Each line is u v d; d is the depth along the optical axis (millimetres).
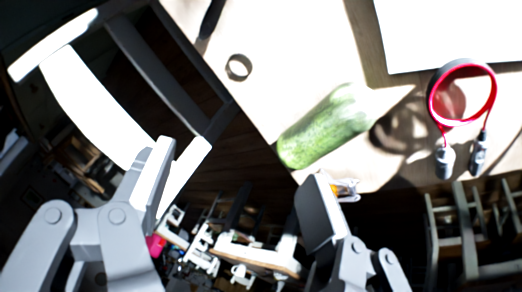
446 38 124
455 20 110
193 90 1344
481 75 131
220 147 1725
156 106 1619
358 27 159
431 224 1104
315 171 328
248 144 1568
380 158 260
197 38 222
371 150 256
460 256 953
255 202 2293
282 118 271
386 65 173
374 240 2107
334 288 55
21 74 176
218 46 222
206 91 1313
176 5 195
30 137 866
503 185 858
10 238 1880
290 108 255
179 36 401
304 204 102
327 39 178
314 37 181
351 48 175
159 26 1039
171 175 372
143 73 346
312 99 234
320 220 86
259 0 170
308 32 179
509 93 122
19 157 1707
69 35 229
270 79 234
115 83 1585
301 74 216
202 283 7093
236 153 1722
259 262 1242
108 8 274
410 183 271
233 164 1851
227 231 1621
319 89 221
